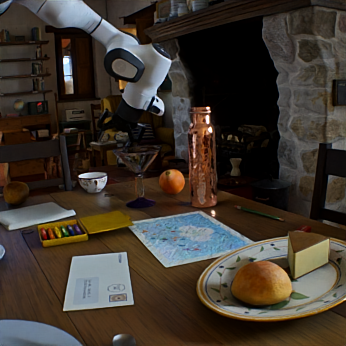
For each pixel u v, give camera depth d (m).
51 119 8.029
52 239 0.875
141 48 1.088
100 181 1.333
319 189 1.135
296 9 2.406
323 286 0.618
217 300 0.575
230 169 3.570
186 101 3.943
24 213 1.126
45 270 0.752
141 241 0.885
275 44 2.652
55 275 0.729
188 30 3.408
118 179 3.442
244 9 2.725
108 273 0.728
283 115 2.831
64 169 1.805
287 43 2.556
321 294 0.593
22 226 1.006
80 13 1.046
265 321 0.505
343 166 1.078
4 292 0.662
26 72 7.641
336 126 2.537
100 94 8.453
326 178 1.136
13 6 7.303
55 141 1.797
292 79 2.694
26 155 1.744
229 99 4.101
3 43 7.112
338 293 0.566
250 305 0.580
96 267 0.756
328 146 1.122
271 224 0.954
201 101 3.942
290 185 2.689
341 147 2.605
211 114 4.023
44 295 0.652
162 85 6.517
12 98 7.587
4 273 0.739
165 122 6.624
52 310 0.603
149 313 0.589
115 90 8.348
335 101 2.475
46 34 7.710
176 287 0.668
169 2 5.972
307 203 2.740
